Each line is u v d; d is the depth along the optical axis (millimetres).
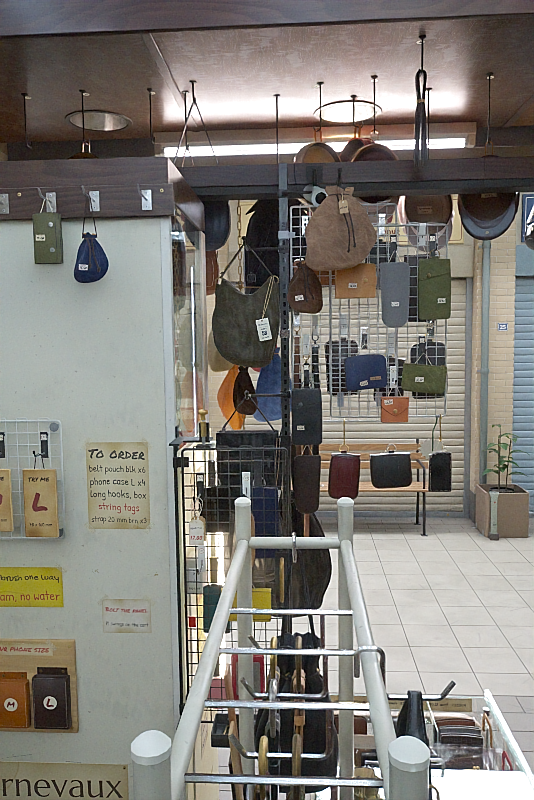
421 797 374
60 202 1496
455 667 3716
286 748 1020
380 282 1794
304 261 1916
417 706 608
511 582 4985
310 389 1885
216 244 2112
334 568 5343
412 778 372
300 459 1943
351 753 994
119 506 1568
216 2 1454
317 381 1947
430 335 1836
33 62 1924
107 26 1473
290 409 2097
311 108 2342
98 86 2112
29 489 1508
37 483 1505
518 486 6329
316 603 2329
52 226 1462
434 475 1857
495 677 3601
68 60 1914
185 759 468
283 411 1924
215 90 2160
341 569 969
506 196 2096
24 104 2170
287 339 1905
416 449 6501
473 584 4955
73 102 2250
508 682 3546
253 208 2245
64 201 1495
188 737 491
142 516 1567
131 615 1590
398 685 3532
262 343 1797
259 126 2531
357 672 616
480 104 2326
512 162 1924
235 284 6720
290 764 1028
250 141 2582
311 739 1022
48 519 1511
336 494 1934
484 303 6323
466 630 4181
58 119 2420
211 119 2443
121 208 1489
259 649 638
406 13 1433
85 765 1632
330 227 1709
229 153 2597
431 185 1949
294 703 543
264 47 1847
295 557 991
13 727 1599
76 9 1474
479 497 6299
